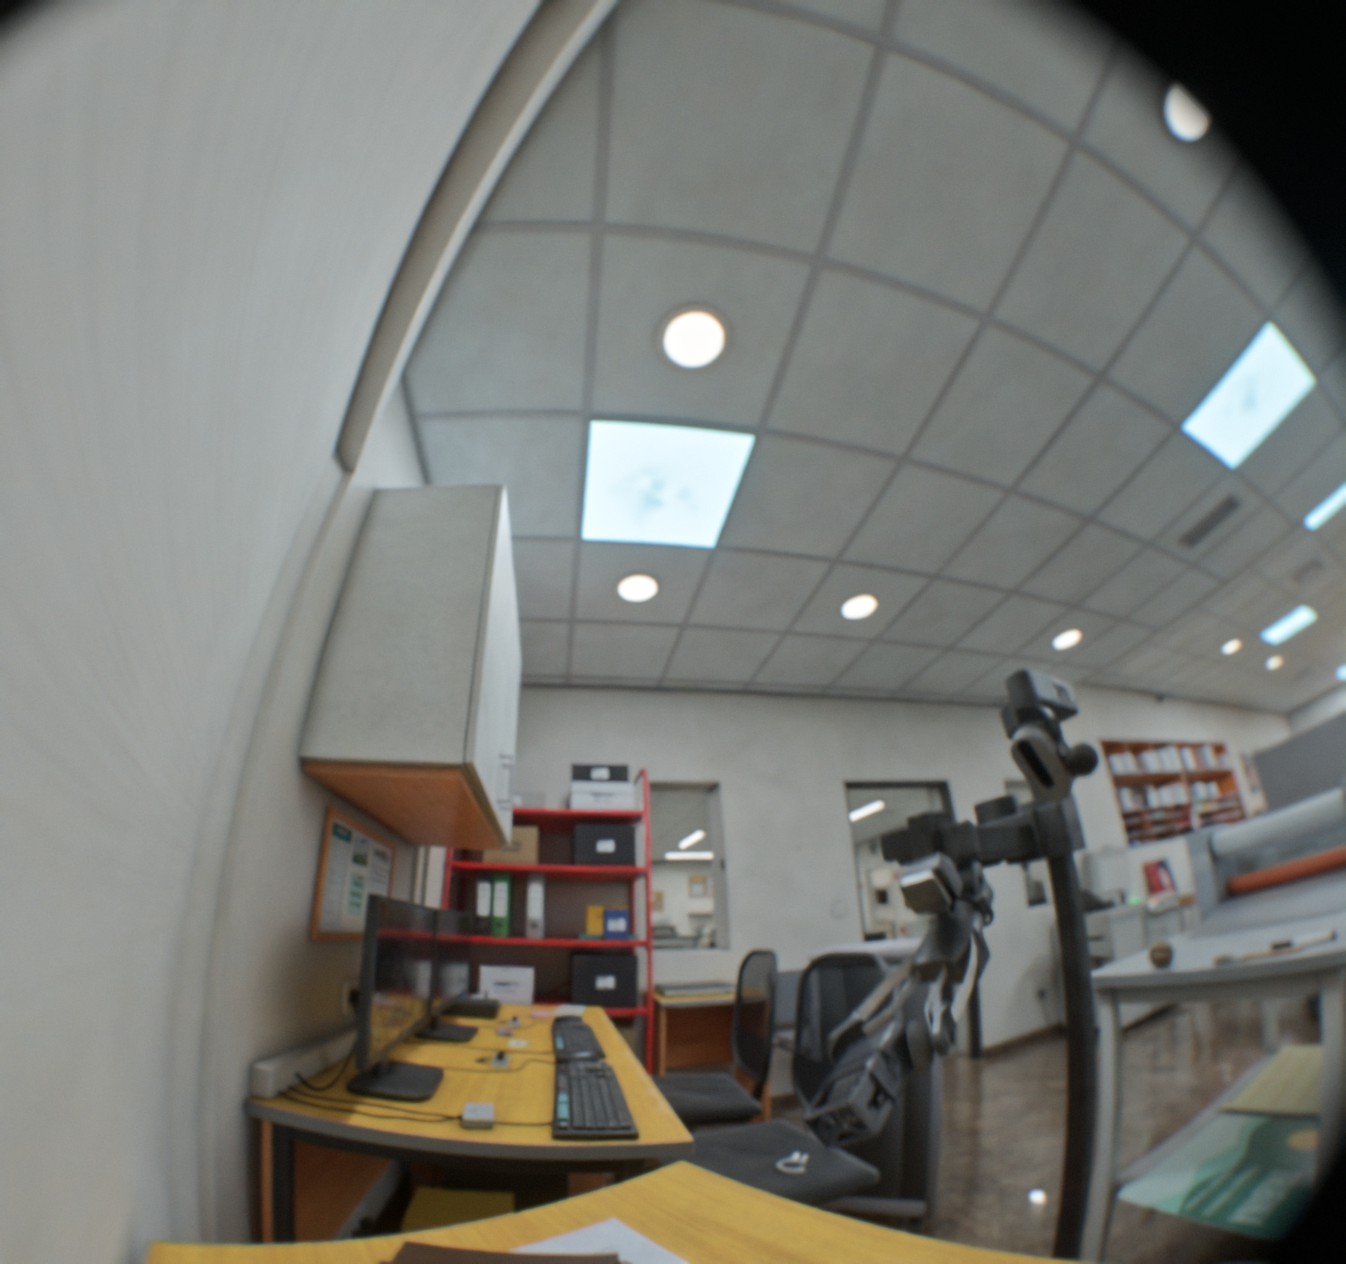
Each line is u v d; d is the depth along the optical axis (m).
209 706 0.507
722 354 1.183
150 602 0.240
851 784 2.938
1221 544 1.209
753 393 1.301
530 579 2.235
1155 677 3.124
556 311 1.109
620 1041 1.310
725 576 2.147
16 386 0.073
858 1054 0.285
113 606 0.190
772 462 1.542
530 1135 0.638
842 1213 1.055
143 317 0.114
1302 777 1.029
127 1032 0.293
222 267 0.146
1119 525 1.384
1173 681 3.132
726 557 2.030
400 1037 0.850
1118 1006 0.622
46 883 0.161
